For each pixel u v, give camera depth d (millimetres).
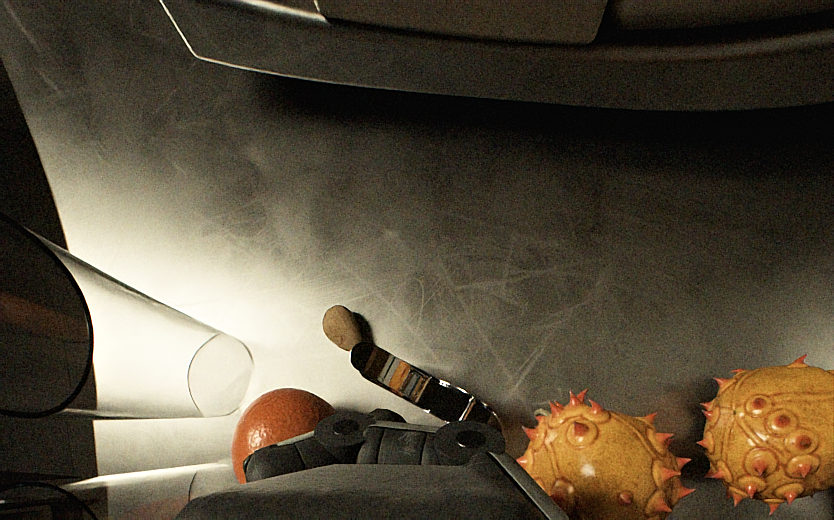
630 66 170
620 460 174
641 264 226
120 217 221
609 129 208
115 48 204
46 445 1144
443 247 227
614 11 157
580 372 244
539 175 214
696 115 206
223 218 221
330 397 249
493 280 231
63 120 212
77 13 203
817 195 215
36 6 203
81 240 225
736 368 239
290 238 225
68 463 1157
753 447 189
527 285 232
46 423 1127
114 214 221
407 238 225
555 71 173
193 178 216
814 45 168
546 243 225
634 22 157
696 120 207
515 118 207
